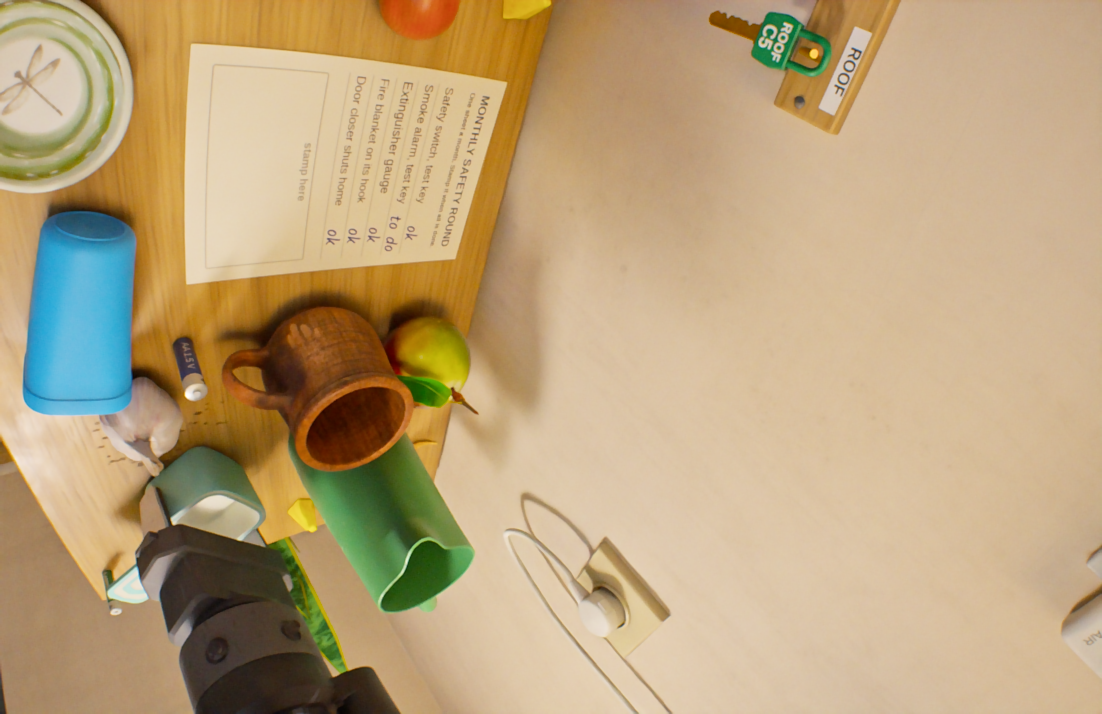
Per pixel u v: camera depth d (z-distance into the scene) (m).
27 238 0.229
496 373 0.518
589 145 0.365
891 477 0.248
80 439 0.319
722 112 0.282
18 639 0.752
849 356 0.256
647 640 0.426
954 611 0.226
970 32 0.175
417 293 0.443
